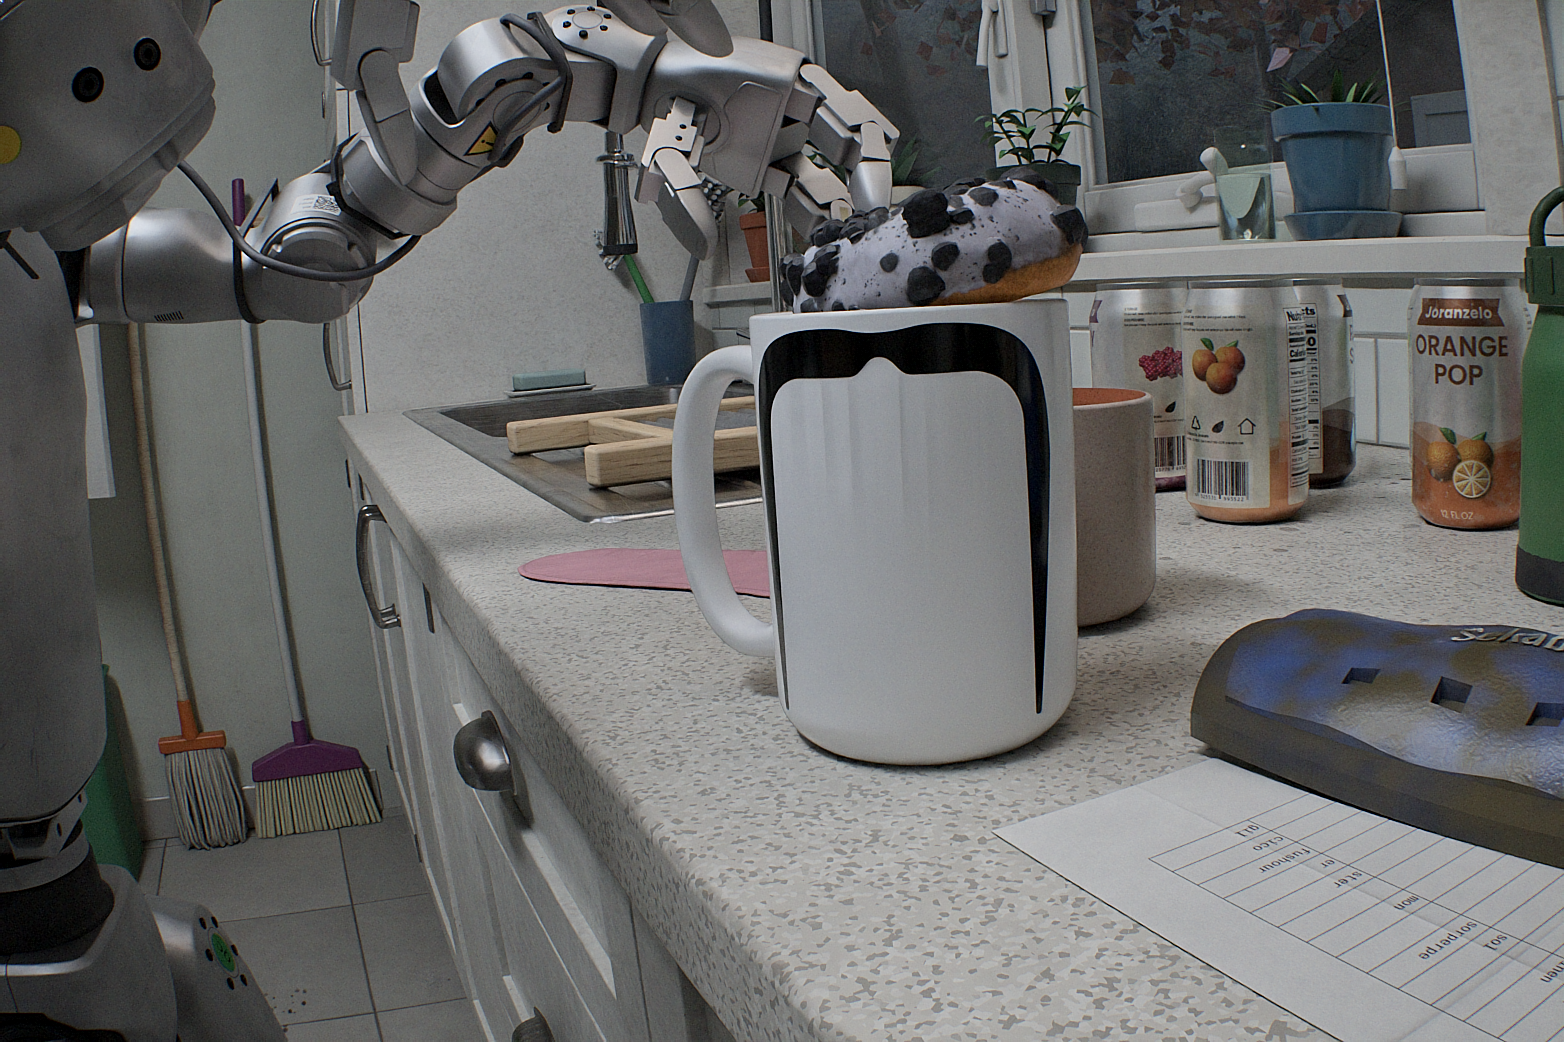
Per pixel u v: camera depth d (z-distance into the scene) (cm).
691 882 25.6
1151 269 98.8
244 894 204.5
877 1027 19.0
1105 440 40.2
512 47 56.2
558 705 37.8
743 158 61.3
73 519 48.7
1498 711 22.9
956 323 28.4
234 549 230.8
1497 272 66.0
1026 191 29.6
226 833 225.3
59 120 22.0
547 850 66.3
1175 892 22.4
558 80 56.9
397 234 62.8
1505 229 65.1
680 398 37.0
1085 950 20.8
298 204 59.5
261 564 233.5
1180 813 26.1
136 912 52.0
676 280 198.7
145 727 225.5
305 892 206.8
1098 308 68.1
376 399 181.3
